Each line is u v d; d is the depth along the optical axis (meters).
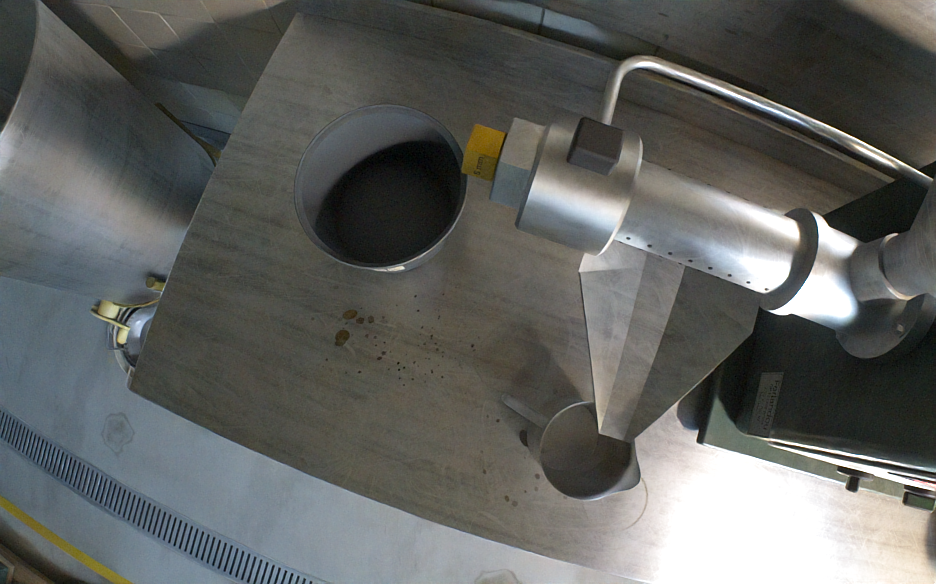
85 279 0.723
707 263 0.309
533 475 0.519
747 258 0.296
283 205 0.577
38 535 1.249
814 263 0.278
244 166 0.587
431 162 0.561
